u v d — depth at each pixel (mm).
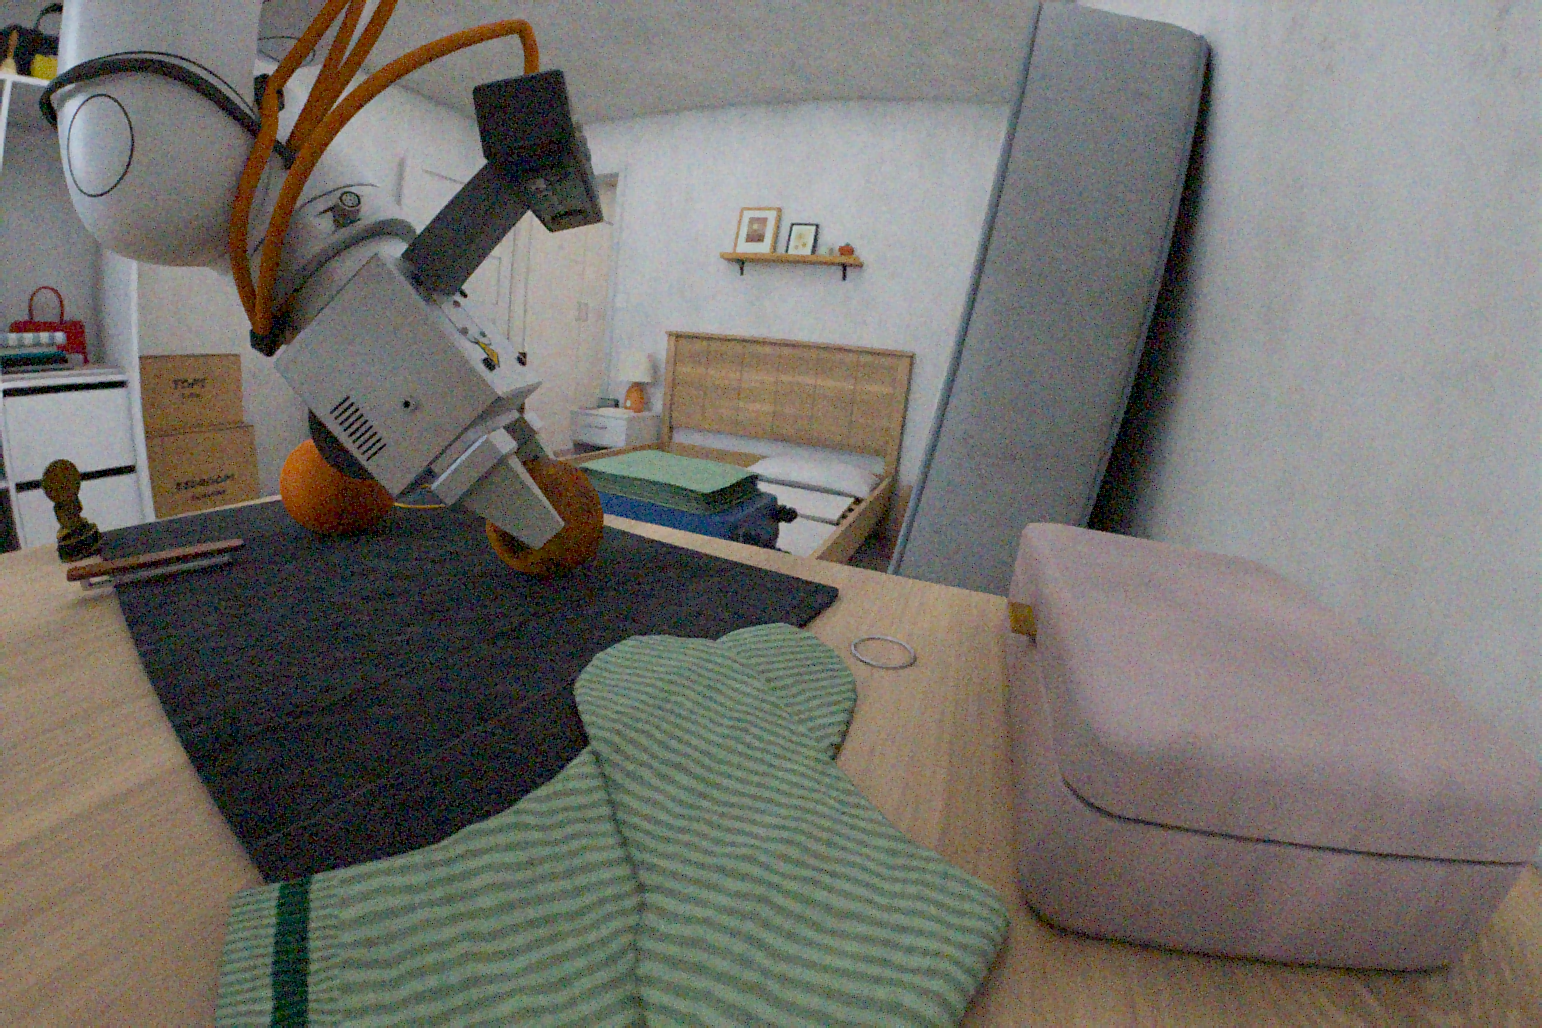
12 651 115
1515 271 139
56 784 82
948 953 84
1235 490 404
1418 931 70
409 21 1928
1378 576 221
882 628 250
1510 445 144
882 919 92
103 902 64
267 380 2307
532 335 4111
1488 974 65
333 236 168
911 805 141
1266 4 335
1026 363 592
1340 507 263
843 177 2800
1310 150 300
